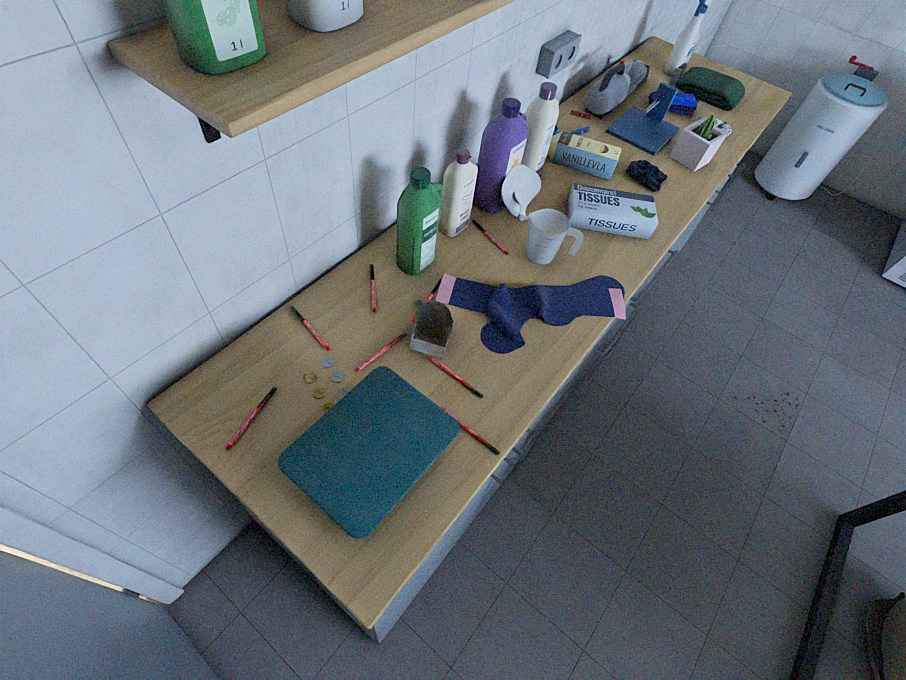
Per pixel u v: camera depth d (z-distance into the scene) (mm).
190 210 819
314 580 1623
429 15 719
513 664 1553
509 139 1206
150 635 1237
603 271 1303
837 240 2889
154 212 771
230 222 899
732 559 1800
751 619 1694
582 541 1784
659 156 1626
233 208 886
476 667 1539
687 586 1733
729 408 2165
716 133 1567
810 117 2680
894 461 2095
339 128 981
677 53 1880
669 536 1825
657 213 1459
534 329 1171
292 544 856
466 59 1185
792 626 1694
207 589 1590
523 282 1254
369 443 859
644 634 1636
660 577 1741
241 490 899
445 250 1291
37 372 770
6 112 563
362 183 1137
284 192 962
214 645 1509
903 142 2838
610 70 1618
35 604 860
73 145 633
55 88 585
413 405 908
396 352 1098
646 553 1782
